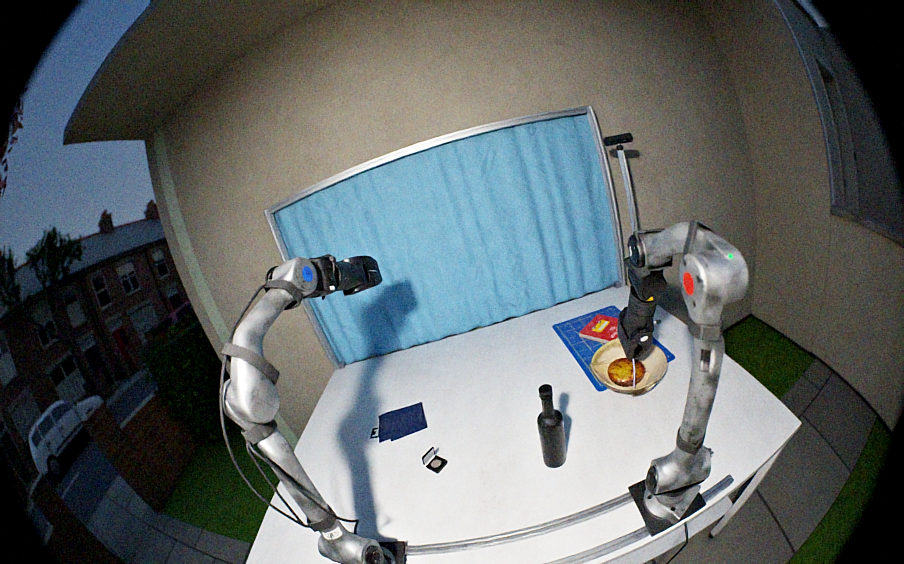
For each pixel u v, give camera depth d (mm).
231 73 938
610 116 1089
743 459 345
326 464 806
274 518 610
